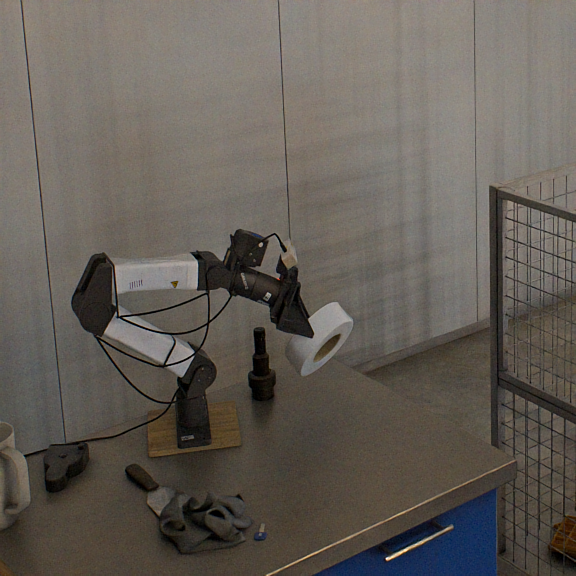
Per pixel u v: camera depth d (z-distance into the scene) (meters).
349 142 4.865
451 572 2.539
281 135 4.652
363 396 2.829
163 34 4.262
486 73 5.271
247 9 4.459
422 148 5.114
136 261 2.535
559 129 5.624
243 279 2.635
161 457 2.576
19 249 4.066
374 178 4.979
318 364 2.800
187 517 2.337
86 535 2.302
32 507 2.398
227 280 2.605
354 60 4.809
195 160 4.432
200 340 4.583
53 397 4.240
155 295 4.426
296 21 4.604
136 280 2.529
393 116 4.985
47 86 4.028
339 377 2.925
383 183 5.013
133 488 2.459
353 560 2.356
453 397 4.899
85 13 4.067
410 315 5.238
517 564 3.452
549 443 4.534
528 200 3.142
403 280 5.177
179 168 4.396
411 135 5.064
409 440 2.629
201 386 2.627
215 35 4.394
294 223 4.763
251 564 2.205
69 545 2.271
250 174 4.594
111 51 4.150
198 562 2.214
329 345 2.807
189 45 4.334
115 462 2.559
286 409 2.773
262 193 4.643
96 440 2.650
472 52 5.198
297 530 2.307
